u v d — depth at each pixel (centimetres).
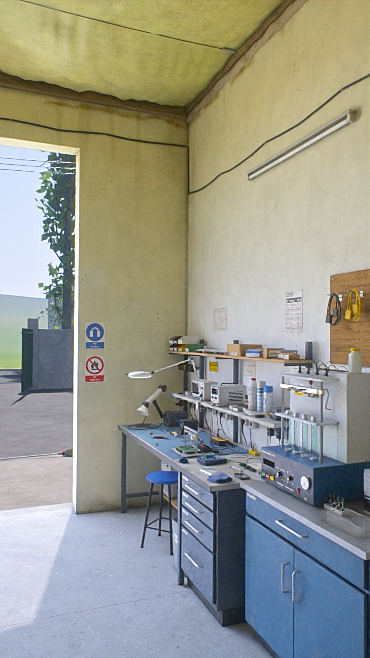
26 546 416.2
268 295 385.0
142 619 310.1
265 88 392.8
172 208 532.8
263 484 288.9
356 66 296.8
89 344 497.9
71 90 487.8
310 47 339.0
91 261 500.0
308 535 235.8
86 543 423.0
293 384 300.7
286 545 252.6
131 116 517.3
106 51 411.0
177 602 330.2
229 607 304.3
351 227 299.1
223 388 391.5
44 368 1632.3
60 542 424.7
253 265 406.9
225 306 452.9
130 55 420.7
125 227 513.4
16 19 382.5
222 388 391.2
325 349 320.3
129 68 434.8
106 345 504.6
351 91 300.5
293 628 246.3
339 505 239.4
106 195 506.5
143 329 519.2
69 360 1662.4
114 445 506.3
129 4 349.9
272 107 382.9
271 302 380.9
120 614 315.5
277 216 374.5
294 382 299.7
